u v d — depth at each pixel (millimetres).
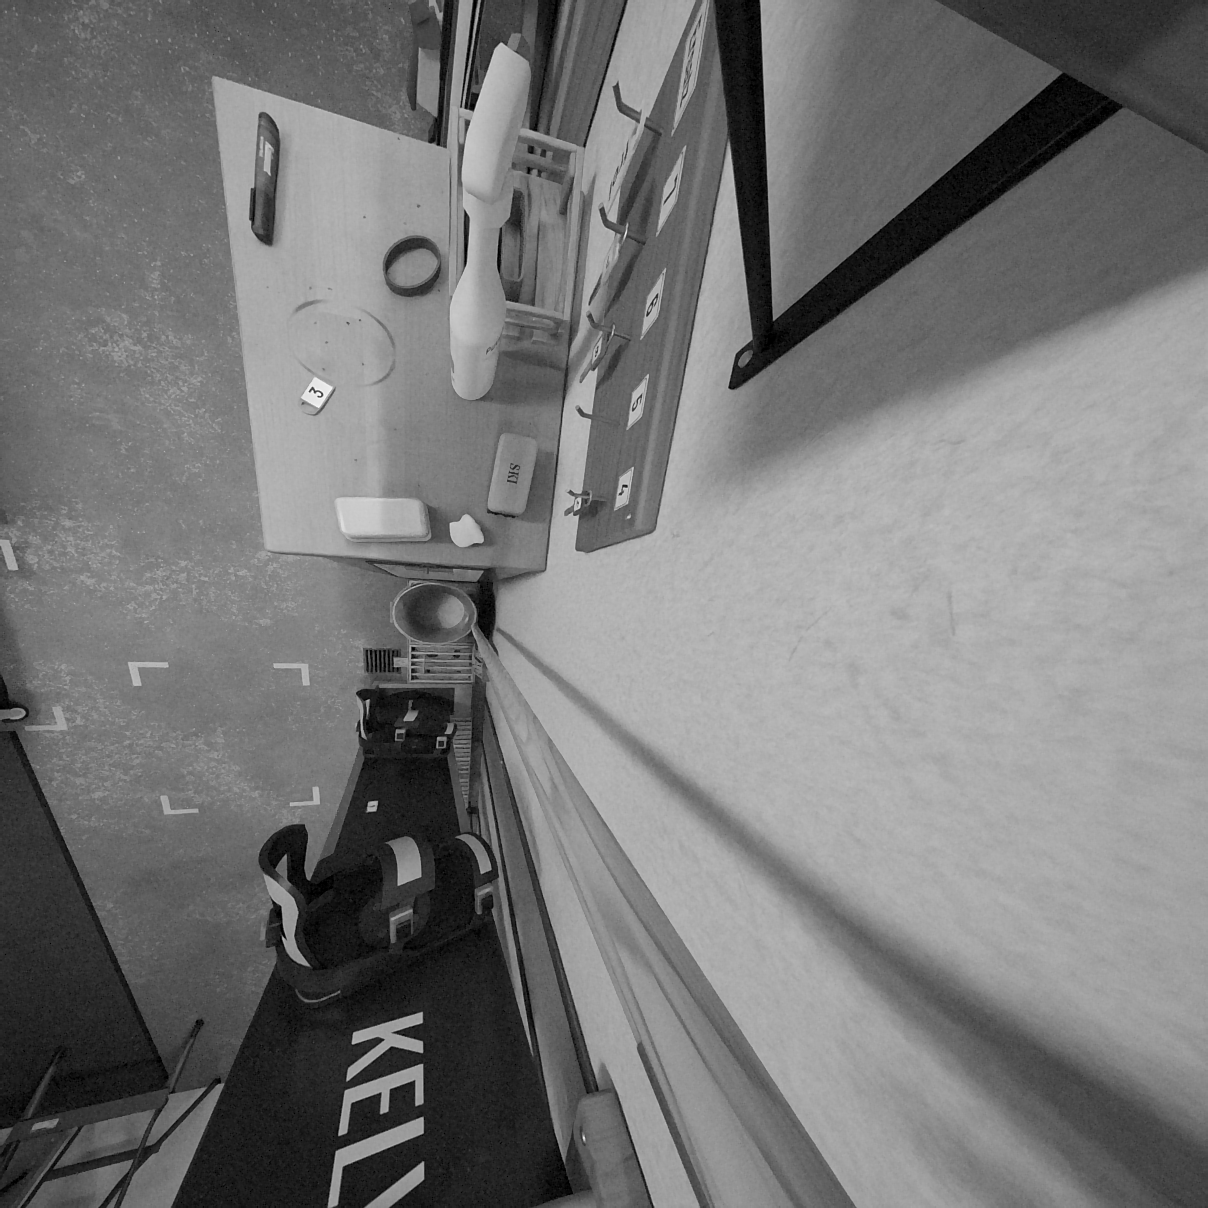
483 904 414
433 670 1402
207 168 905
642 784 254
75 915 1421
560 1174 255
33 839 1303
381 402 442
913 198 111
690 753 204
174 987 1620
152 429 1033
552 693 492
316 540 472
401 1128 271
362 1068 303
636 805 261
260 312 395
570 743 410
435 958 398
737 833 169
